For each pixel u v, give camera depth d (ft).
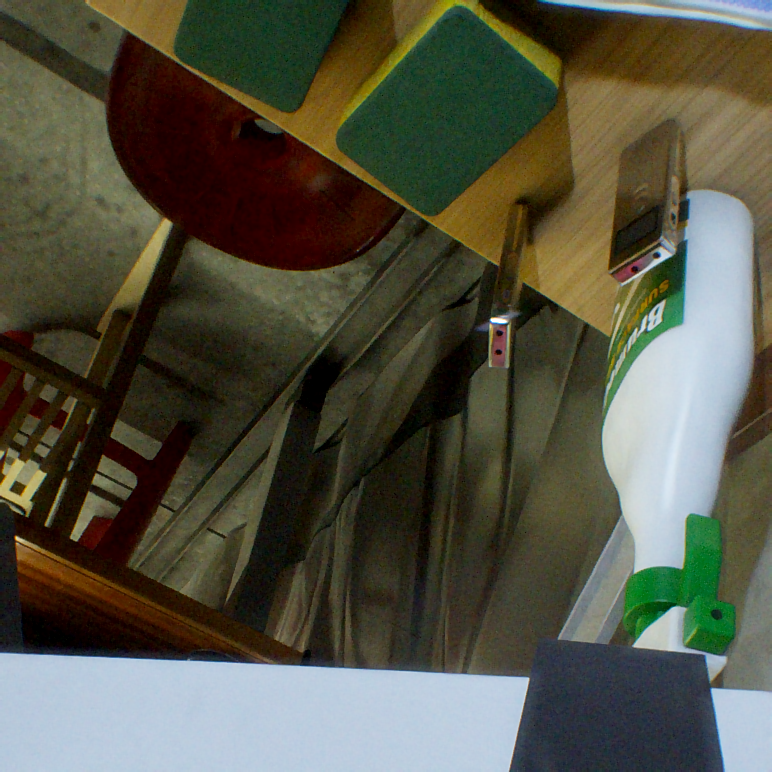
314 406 6.484
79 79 5.590
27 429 7.482
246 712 0.172
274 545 5.996
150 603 4.143
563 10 1.953
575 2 1.861
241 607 5.750
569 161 2.152
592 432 6.185
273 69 2.000
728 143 2.073
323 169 3.869
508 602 6.171
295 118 2.185
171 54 2.134
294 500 6.175
